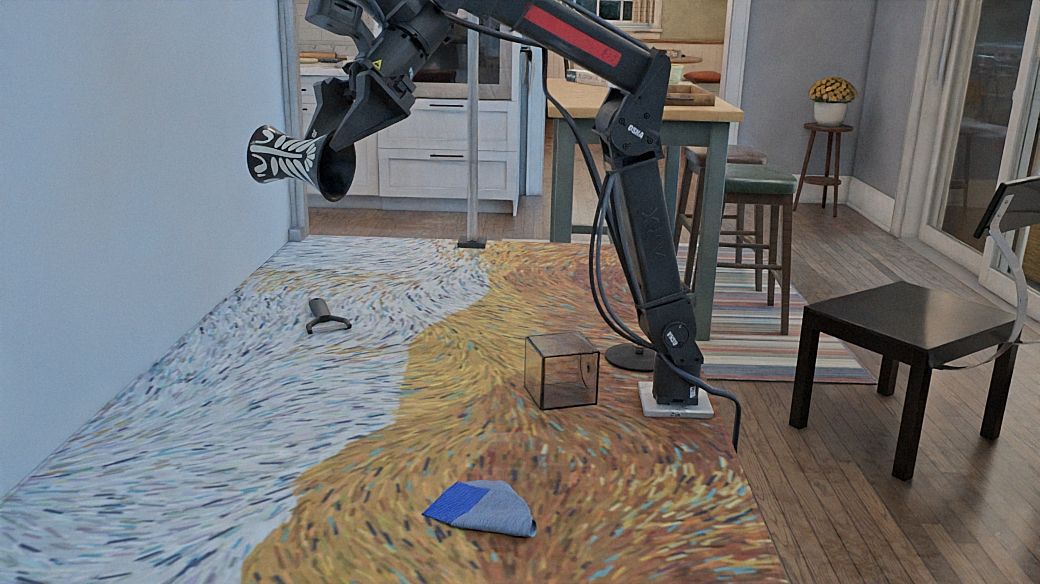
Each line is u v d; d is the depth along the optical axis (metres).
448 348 1.330
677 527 0.888
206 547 0.838
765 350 3.342
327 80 0.969
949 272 4.412
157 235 1.254
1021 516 2.291
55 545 0.836
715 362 3.218
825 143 5.809
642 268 1.070
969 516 2.285
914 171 4.921
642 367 1.262
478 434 1.069
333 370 1.242
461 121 5.185
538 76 5.694
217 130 1.466
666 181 4.293
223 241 1.509
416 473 0.978
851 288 4.127
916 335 2.415
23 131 0.928
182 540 0.848
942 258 4.646
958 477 2.475
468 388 1.195
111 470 0.969
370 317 1.451
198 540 0.849
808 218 5.480
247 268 1.634
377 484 0.954
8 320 0.912
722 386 3.031
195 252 1.391
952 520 2.265
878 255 4.692
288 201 1.878
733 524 0.896
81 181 1.046
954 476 2.480
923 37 4.782
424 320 1.443
